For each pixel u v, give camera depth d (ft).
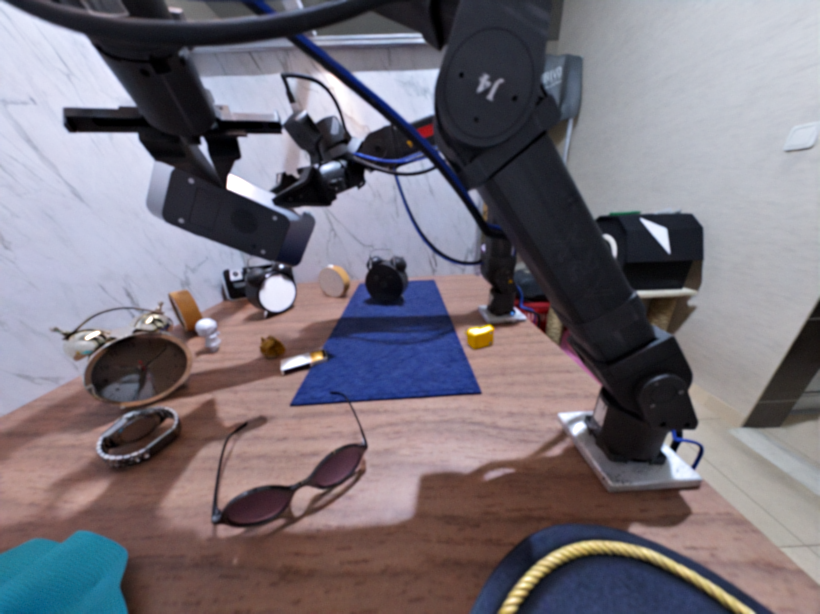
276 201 1.246
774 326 3.366
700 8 4.026
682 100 4.349
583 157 6.854
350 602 0.607
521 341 1.702
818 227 2.965
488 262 1.818
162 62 0.639
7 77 1.321
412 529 0.739
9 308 1.286
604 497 0.797
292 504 0.815
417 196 2.989
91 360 1.083
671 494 0.797
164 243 2.130
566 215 0.574
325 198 1.360
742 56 3.556
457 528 0.737
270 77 2.518
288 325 2.095
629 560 0.430
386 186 2.934
